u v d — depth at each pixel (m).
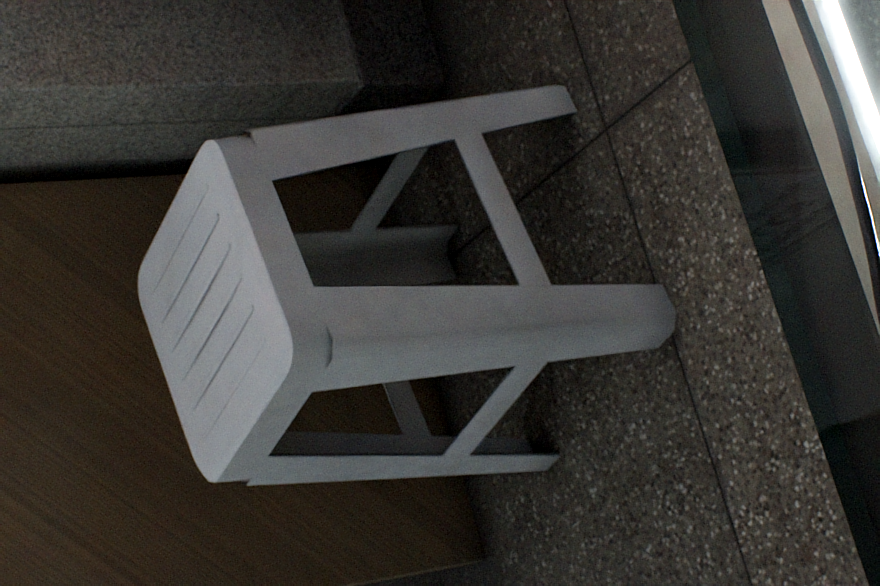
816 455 1.852
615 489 2.137
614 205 2.094
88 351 2.230
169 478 2.217
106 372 2.230
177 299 2.035
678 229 2.003
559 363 2.209
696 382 1.999
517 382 2.016
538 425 2.257
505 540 2.339
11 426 2.149
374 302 1.882
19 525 2.109
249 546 2.233
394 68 2.334
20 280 2.223
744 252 1.917
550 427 2.236
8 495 2.117
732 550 1.972
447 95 2.366
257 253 1.868
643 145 2.041
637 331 2.000
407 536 2.340
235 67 2.236
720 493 1.981
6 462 2.130
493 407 2.052
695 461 2.011
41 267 2.242
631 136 2.057
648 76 2.024
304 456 2.015
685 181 1.986
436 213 2.412
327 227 2.457
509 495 2.323
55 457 2.160
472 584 2.414
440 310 1.906
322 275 2.277
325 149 1.973
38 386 2.183
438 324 1.895
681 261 2.003
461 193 2.358
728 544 1.977
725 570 1.985
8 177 2.311
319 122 1.991
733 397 1.950
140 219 2.330
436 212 2.411
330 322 1.849
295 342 1.827
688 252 1.992
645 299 2.012
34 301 2.221
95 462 2.181
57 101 2.143
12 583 2.081
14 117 2.153
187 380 2.028
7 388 2.164
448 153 2.375
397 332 1.871
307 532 2.276
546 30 2.175
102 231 2.299
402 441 2.185
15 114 2.146
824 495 1.847
